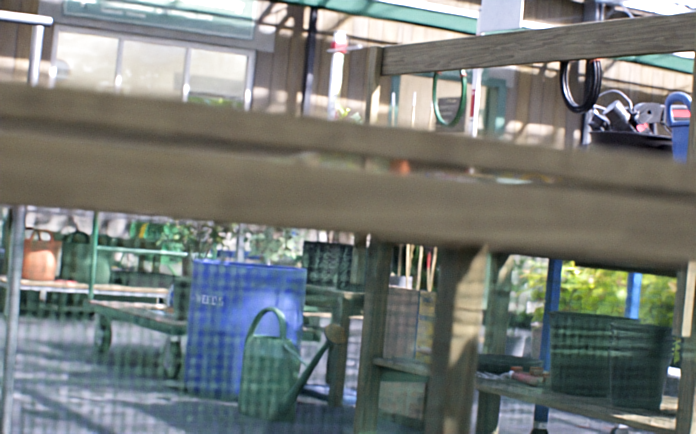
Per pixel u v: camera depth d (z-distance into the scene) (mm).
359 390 4880
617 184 858
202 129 727
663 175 875
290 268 5896
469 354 1631
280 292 5571
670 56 13757
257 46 12239
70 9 11411
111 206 706
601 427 5657
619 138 3877
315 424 5123
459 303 1622
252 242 6463
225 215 736
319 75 12540
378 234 780
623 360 3948
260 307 769
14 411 4747
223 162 734
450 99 16375
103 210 704
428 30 13058
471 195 808
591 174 848
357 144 770
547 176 832
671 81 14490
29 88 682
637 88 14272
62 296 715
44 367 712
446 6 13141
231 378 5526
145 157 714
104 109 701
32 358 709
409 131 786
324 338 8880
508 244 822
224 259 758
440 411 1626
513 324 849
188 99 722
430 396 1646
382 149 778
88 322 723
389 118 12889
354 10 12058
